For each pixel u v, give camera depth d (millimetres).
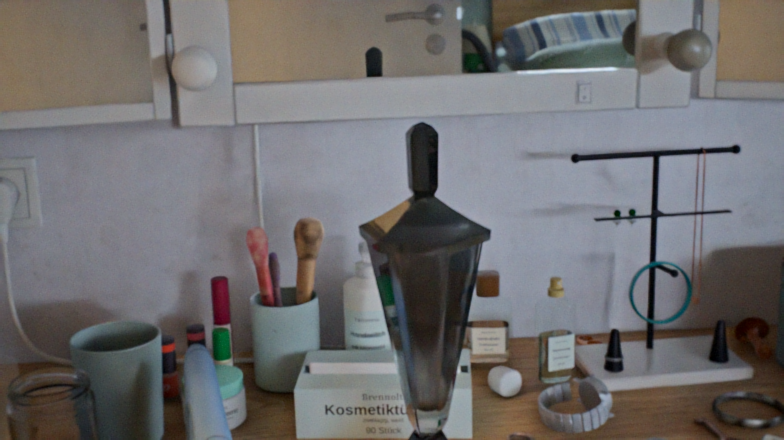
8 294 1139
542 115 1152
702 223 1089
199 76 992
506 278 1197
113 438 940
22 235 1149
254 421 1009
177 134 1132
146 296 1175
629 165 1173
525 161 1164
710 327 1228
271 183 1152
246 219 1161
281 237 1168
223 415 789
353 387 959
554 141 1160
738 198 1190
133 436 944
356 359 1026
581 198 1179
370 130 1144
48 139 1125
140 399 939
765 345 1117
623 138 1164
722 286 1216
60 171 1134
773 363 1109
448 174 1162
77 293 1170
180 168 1142
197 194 1150
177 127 1130
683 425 972
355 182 1158
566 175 1171
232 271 1174
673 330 1213
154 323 1184
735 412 996
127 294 1174
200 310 1184
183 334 1189
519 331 1214
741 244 1204
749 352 1141
